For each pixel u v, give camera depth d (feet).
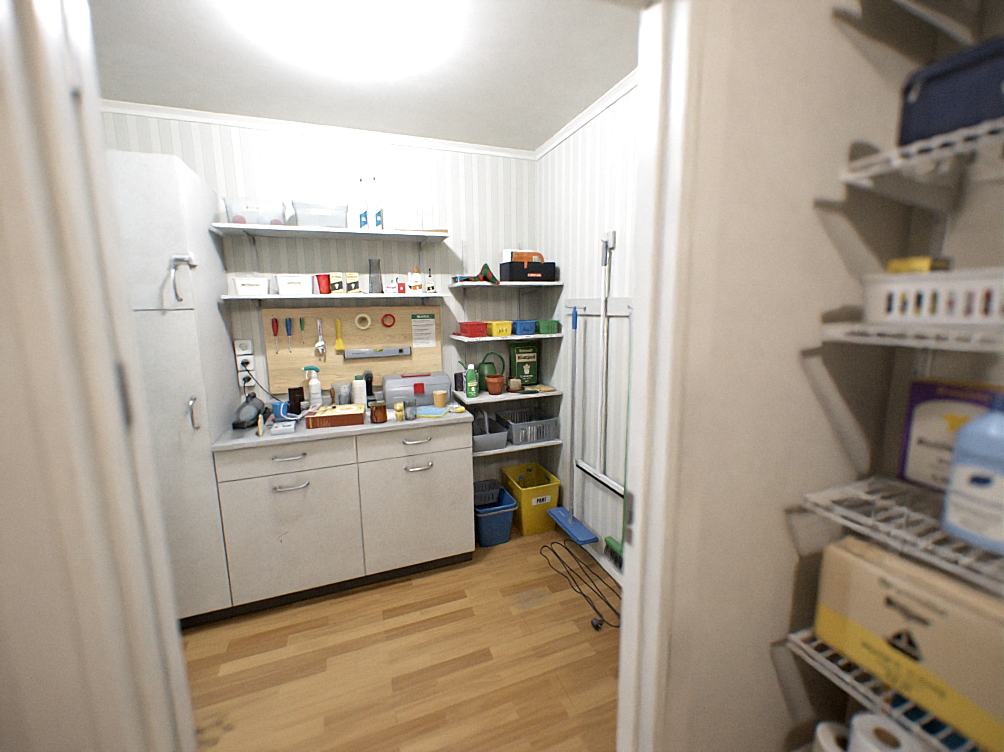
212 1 4.343
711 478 2.835
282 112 6.838
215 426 6.114
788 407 3.011
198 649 5.930
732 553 3.017
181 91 6.123
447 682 5.342
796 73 2.602
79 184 1.755
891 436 3.420
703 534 2.884
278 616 6.537
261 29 4.793
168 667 2.299
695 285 2.504
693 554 2.820
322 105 6.625
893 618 2.540
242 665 5.651
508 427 8.844
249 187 7.228
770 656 3.352
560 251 8.315
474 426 9.077
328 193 7.669
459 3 4.436
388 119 7.164
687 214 2.455
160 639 2.268
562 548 8.212
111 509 1.804
